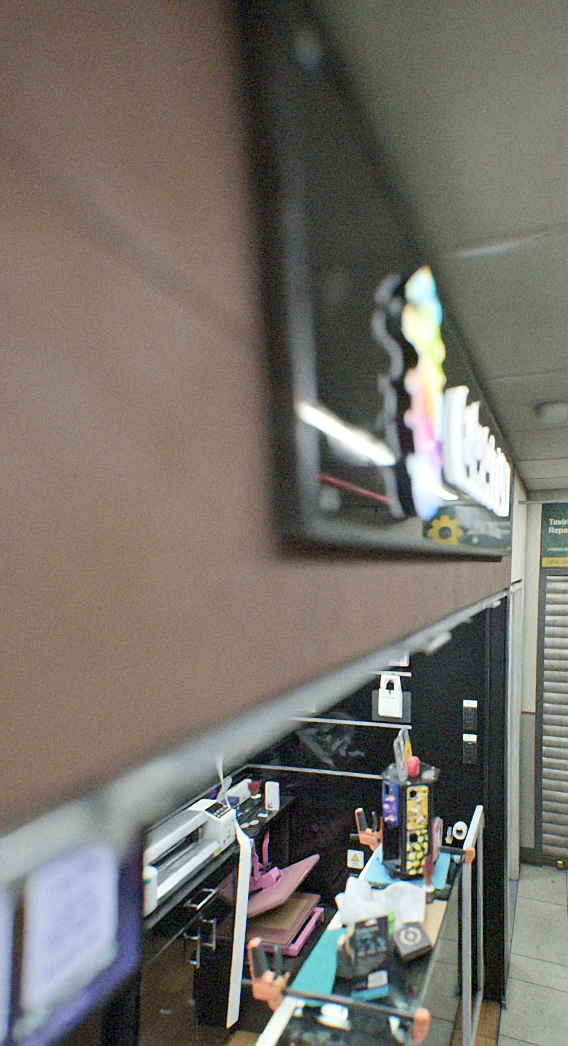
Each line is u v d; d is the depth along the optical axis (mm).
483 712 2746
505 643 2658
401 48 602
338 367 531
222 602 415
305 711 553
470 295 1050
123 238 334
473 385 1260
